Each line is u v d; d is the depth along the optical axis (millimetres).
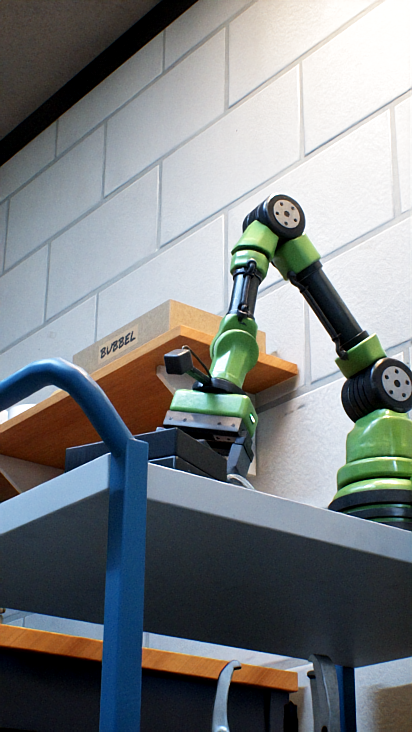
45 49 3138
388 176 2161
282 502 1242
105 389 2273
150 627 1615
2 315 3204
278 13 2563
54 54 3156
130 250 2783
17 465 2599
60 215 3095
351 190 2230
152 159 2812
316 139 2348
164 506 1161
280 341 2278
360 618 1559
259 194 2449
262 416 2261
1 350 3160
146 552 1300
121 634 1048
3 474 2582
